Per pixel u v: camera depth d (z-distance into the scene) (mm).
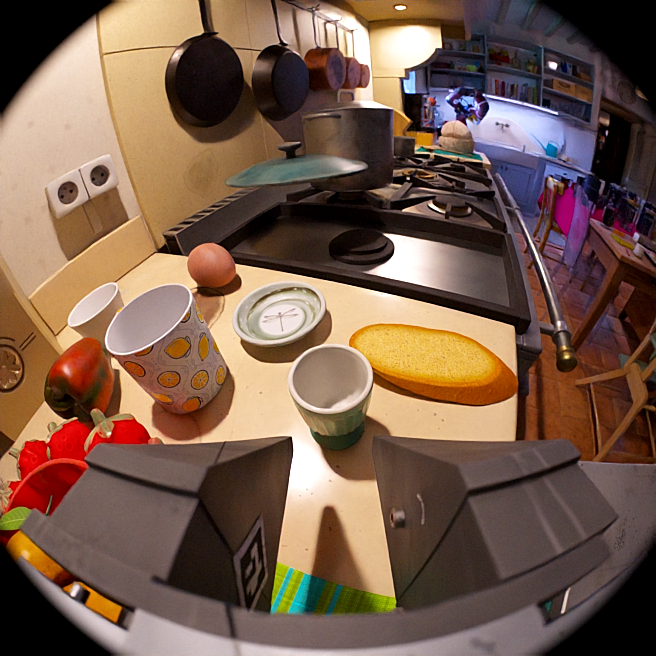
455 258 429
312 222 584
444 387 185
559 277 1787
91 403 173
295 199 648
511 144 2656
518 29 1358
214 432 193
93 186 295
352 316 278
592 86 1243
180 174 464
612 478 105
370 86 1169
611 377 765
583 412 945
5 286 147
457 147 1219
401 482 65
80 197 281
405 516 57
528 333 278
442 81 2314
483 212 490
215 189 567
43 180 221
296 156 408
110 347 157
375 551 125
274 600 102
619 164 2623
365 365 149
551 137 2262
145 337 211
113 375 220
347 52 815
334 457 174
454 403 194
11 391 165
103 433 122
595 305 923
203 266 302
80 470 118
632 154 1621
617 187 952
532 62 1545
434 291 313
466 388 183
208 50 321
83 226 326
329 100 851
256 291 287
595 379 890
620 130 2175
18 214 200
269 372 234
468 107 1634
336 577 114
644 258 653
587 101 1430
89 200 315
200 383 194
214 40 313
